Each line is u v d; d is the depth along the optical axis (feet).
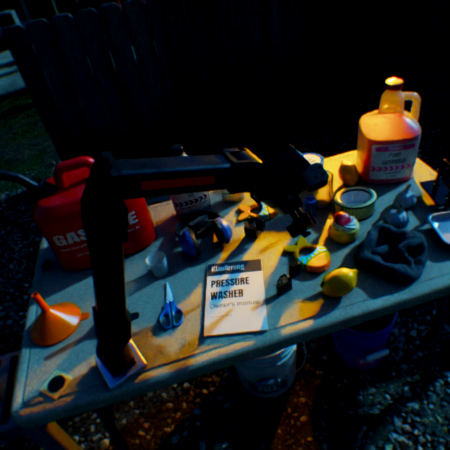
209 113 9.245
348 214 3.328
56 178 3.160
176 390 5.047
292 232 2.655
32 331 2.957
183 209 3.735
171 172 1.954
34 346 2.903
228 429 4.586
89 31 7.634
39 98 8.171
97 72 8.133
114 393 2.552
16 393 2.618
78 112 8.539
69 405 2.518
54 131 8.668
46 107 8.316
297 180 2.551
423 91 10.657
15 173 3.054
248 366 4.274
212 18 8.014
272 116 9.675
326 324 2.736
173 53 8.254
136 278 3.304
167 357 2.689
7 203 9.123
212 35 8.214
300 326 2.737
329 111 10.525
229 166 2.102
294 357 4.567
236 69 8.764
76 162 3.144
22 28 7.320
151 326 2.905
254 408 4.739
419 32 13.935
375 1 18.820
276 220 3.638
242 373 4.532
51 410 2.503
